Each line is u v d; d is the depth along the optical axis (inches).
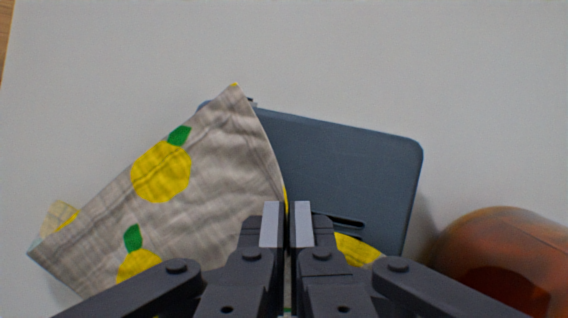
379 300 4.37
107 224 8.03
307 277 4.35
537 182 8.57
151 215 7.59
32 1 8.57
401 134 8.57
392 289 4.26
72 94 8.72
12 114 8.80
